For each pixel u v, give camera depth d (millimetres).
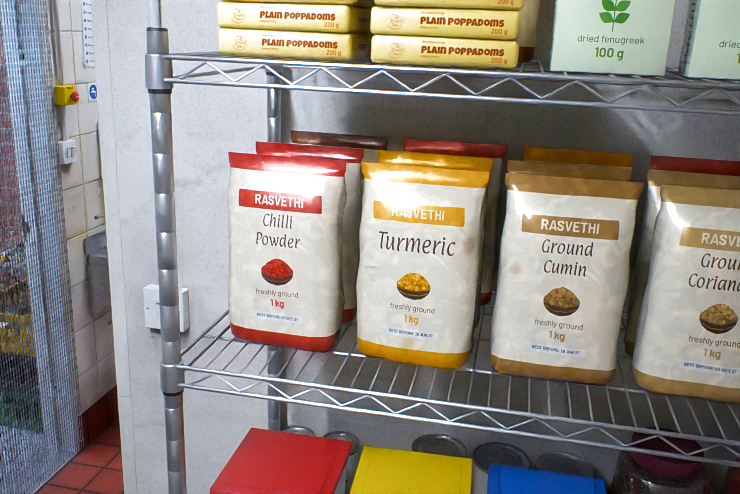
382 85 1270
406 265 957
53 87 2695
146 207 1433
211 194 1396
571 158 1148
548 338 946
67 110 2845
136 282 1486
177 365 969
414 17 827
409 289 967
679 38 1152
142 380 1549
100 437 3261
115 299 1505
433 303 962
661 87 1177
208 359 1500
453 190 939
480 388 1390
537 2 1033
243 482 1075
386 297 976
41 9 2589
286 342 1027
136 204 1436
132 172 1419
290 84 831
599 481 1114
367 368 1429
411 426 1444
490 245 1192
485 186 938
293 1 863
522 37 1040
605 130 1213
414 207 936
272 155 990
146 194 1426
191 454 1576
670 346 919
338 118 1303
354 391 922
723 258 874
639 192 905
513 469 1136
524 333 952
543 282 929
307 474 1100
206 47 1318
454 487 1083
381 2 825
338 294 1014
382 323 990
